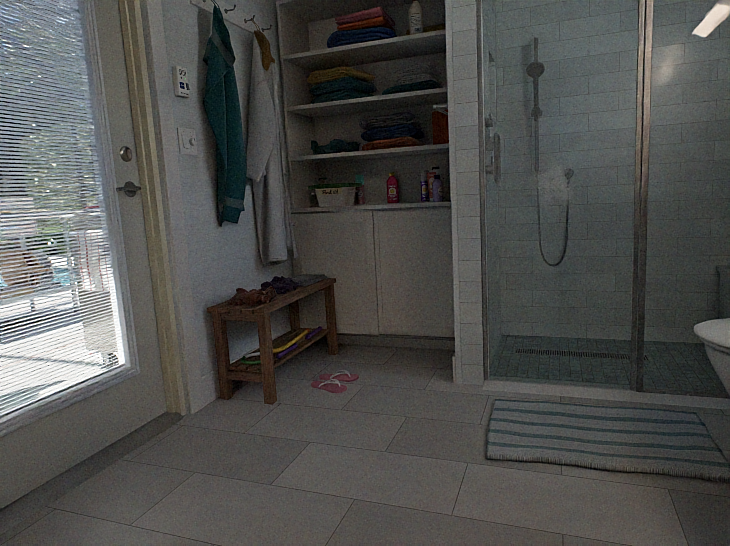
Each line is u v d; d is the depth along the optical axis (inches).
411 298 115.68
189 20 90.08
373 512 59.67
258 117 103.29
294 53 123.12
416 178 126.51
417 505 60.53
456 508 59.55
